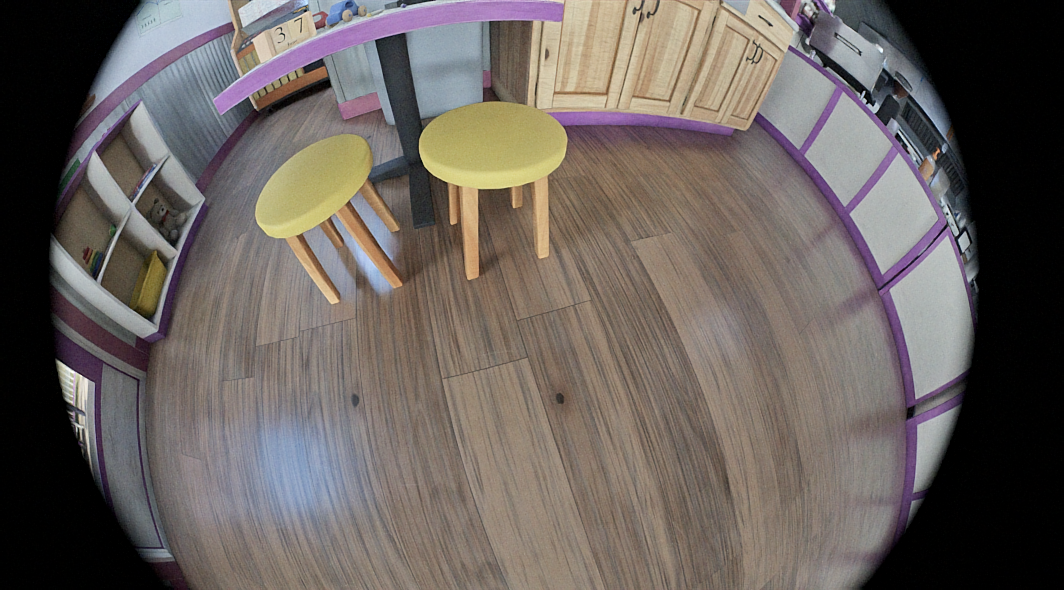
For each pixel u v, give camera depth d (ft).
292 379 1.526
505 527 1.174
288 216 1.035
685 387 1.616
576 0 1.513
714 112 2.929
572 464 1.391
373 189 1.756
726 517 1.045
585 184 2.583
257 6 1.821
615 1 1.516
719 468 1.276
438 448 1.418
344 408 1.481
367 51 2.142
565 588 0.912
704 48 1.997
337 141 1.359
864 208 2.331
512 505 1.254
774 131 4.489
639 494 1.260
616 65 2.209
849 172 2.521
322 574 0.751
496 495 1.285
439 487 1.290
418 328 1.805
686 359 1.721
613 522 1.170
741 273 2.131
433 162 1.209
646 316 1.894
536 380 1.661
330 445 1.335
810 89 2.657
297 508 1.023
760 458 1.247
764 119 4.648
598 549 1.070
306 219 1.052
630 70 2.276
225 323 1.662
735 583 0.621
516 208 2.375
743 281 2.084
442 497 1.257
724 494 1.157
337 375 1.589
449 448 1.424
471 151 1.243
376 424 1.455
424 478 1.312
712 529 1.017
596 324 1.860
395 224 2.153
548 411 1.563
